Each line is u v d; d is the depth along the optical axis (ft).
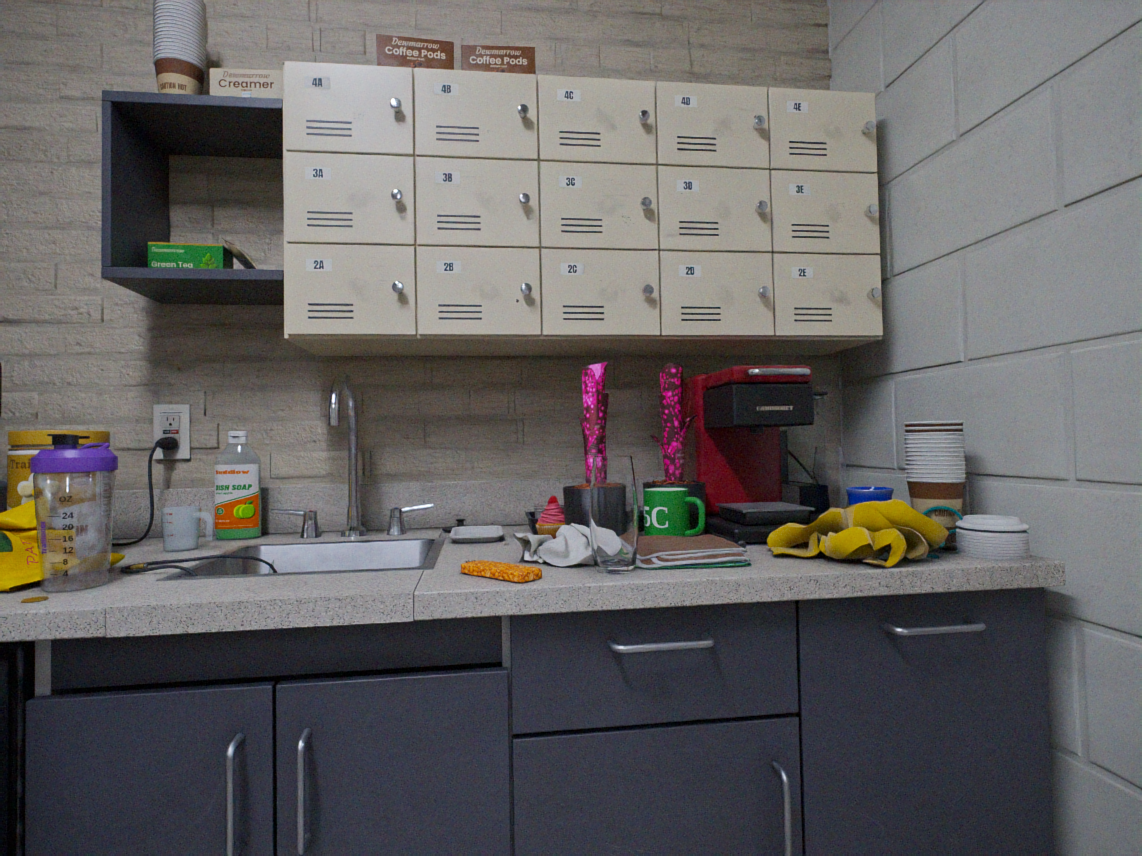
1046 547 3.282
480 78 4.009
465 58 4.300
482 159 3.997
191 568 3.223
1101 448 2.986
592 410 3.795
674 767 2.856
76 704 2.556
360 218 3.889
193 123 4.093
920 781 3.003
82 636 2.463
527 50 4.334
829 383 5.138
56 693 2.641
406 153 3.938
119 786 2.567
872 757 2.977
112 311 4.469
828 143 4.295
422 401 4.714
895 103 4.417
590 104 4.094
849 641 2.980
